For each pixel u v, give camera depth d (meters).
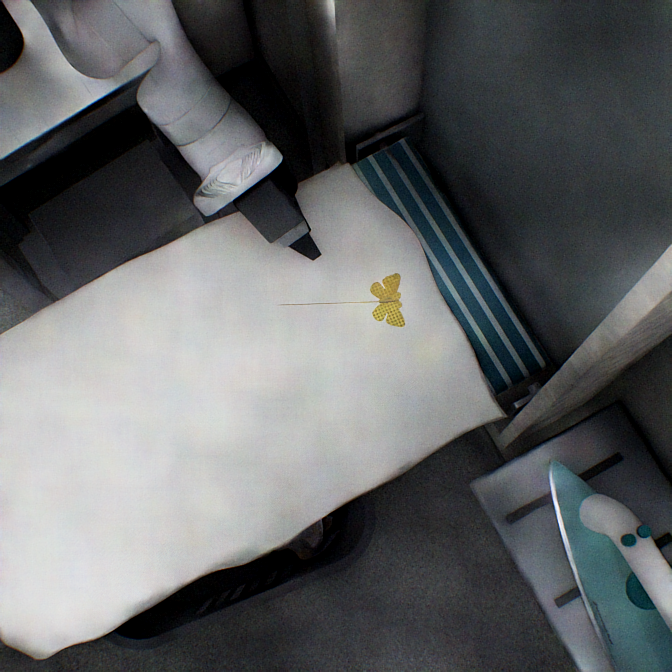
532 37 0.701
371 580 1.762
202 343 0.988
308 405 0.965
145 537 0.934
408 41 0.918
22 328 0.999
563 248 0.869
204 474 0.949
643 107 0.600
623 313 0.540
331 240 1.014
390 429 0.953
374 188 1.030
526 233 0.946
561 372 0.717
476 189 1.029
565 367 0.701
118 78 1.091
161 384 0.977
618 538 0.785
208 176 0.797
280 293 1.000
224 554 0.930
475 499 1.795
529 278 1.012
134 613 0.927
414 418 0.954
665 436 0.888
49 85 1.093
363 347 0.979
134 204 1.648
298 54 1.141
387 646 1.727
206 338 0.989
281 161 0.777
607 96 0.638
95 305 1.002
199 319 0.995
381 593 1.755
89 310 1.000
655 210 0.658
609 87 0.629
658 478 0.929
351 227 1.017
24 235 1.747
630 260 0.741
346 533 1.684
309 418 0.961
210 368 0.980
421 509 1.795
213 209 0.786
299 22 1.071
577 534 0.873
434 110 1.025
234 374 0.977
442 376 0.966
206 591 1.765
